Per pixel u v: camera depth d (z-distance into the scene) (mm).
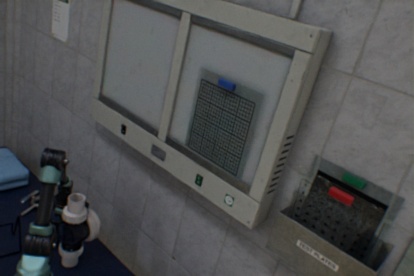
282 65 956
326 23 938
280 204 1112
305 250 994
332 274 954
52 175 1089
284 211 1063
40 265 1087
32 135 2147
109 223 1753
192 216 1372
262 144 1034
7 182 1767
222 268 1312
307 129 1017
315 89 984
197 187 1210
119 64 1396
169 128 1267
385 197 910
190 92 1181
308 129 1015
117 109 1430
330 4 924
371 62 883
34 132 2122
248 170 1079
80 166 1845
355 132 933
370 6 865
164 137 1277
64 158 1111
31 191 1821
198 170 1195
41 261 1094
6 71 2105
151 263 1584
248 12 983
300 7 976
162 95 1268
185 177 1240
